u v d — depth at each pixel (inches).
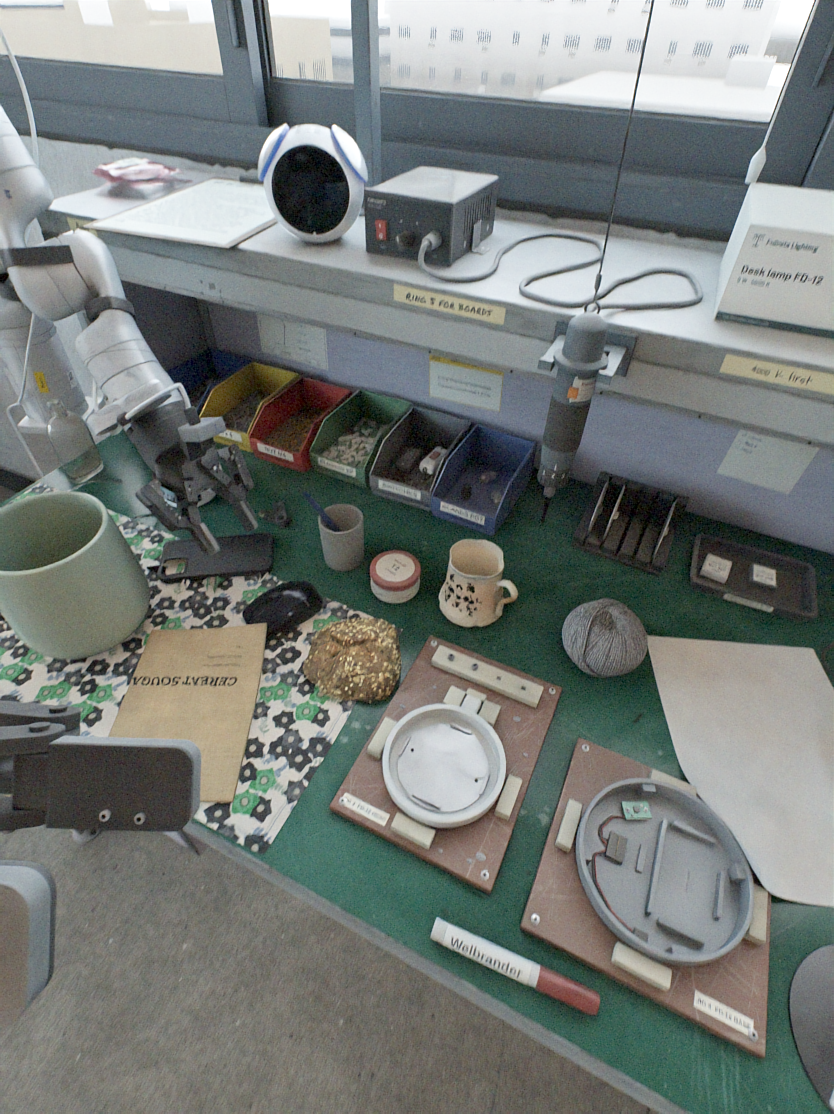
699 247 28.67
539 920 19.42
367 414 40.85
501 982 18.54
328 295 26.44
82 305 24.64
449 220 24.21
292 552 32.34
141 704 25.10
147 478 36.83
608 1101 38.95
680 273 25.51
